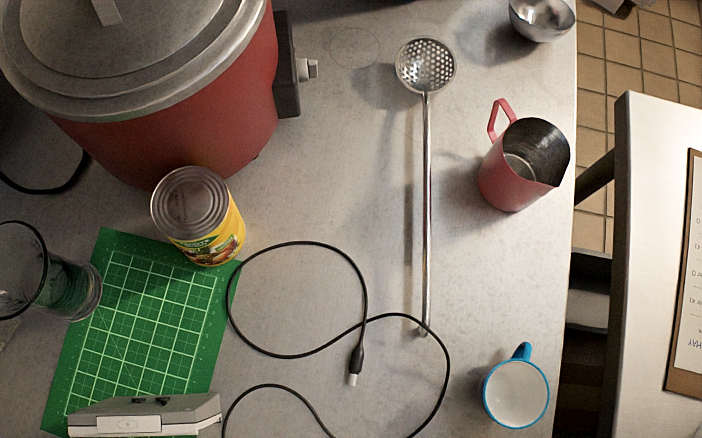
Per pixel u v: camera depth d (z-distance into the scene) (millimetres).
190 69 373
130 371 515
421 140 592
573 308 1183
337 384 517
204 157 486
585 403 920
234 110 451
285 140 591
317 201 571
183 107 394
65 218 563
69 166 581
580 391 927
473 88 613
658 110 610
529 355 477
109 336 524
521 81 617
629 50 1689
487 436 503
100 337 524
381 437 503
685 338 525
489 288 545
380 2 648
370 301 541
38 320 530
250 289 543
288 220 565
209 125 440
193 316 532
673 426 503
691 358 518
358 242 558
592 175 762
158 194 464
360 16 641
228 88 416
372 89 611
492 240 560
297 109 554
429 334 532
